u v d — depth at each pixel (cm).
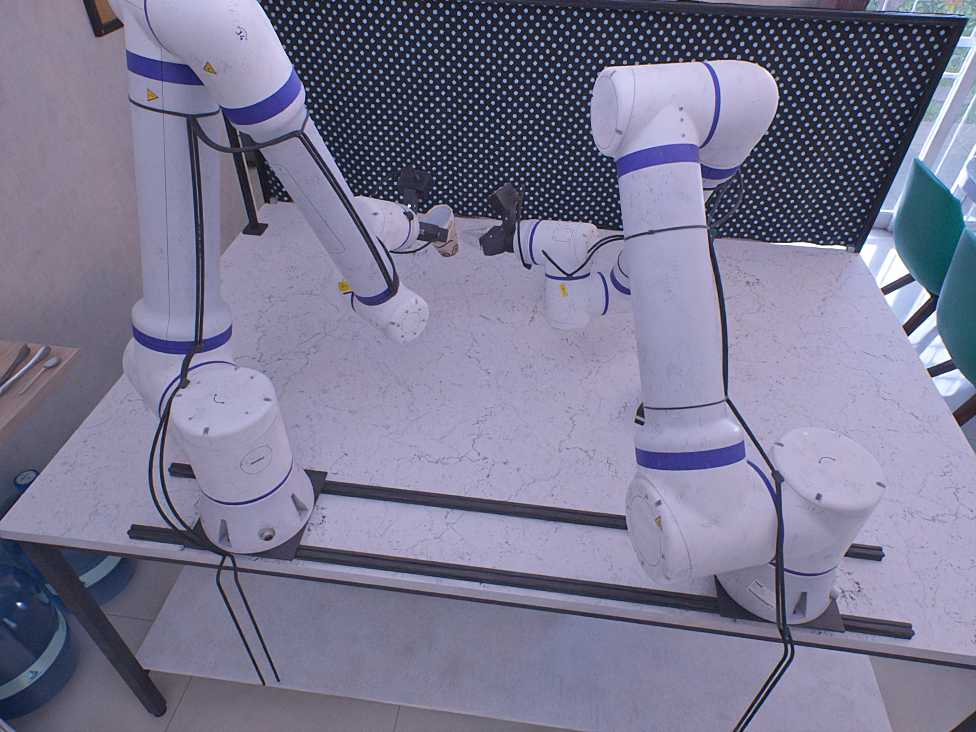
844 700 164.6
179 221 99.7
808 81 175.7
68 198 206.9
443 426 143.3
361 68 187.8
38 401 153.7
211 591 182.3
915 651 109.3
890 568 119.6
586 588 112.7
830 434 101.7
